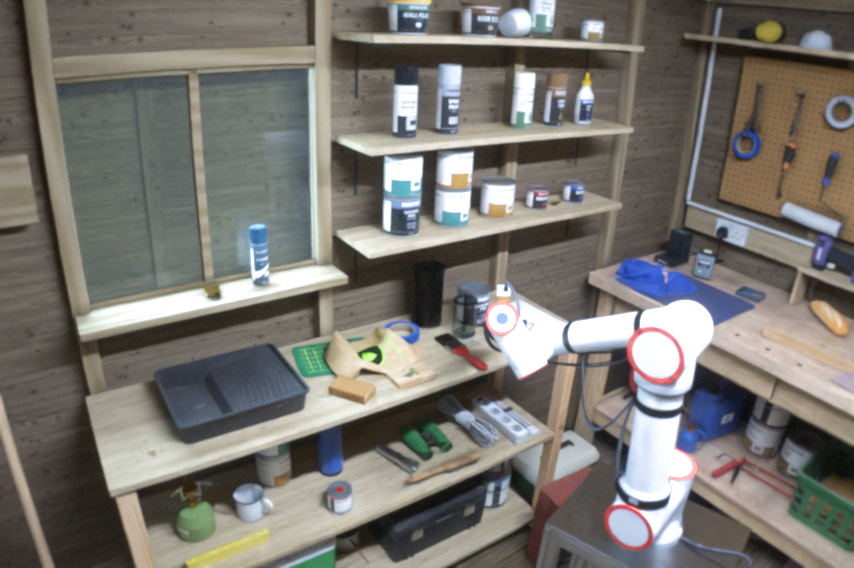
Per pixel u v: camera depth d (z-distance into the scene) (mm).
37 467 1559
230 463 1923
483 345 1882
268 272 1656
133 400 1532
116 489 1234
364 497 1800
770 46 2044
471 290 1965
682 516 1474
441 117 1717
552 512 2005
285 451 1783
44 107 1250
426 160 1935
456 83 1679
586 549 1401
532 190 2024
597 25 1896
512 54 1938
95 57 1273
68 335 1496
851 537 1858
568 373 2031
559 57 2091
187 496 1573
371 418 2199
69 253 1390
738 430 2533
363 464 1938
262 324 1814
